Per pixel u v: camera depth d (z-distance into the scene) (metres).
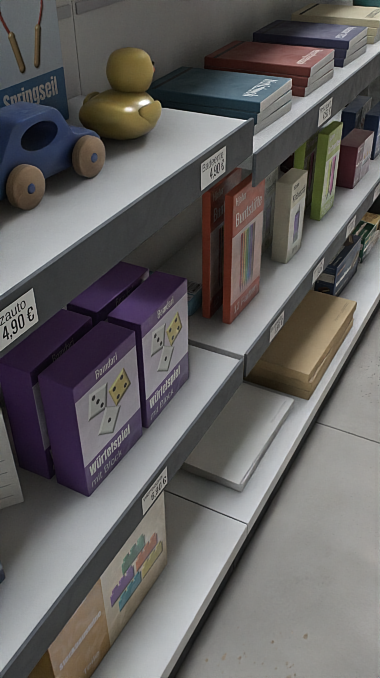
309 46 0.983
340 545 1.139
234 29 1.044
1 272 0.431
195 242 1.098
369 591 1.067
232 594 1.067
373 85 1.738
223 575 0.971
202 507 1.045
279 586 1.077
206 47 0.980
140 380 0.706
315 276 1.043
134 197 0.521
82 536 0.627
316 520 1.182
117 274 0.742
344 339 1.398
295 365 1.224
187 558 0.970
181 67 0.852
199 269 1.026
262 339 0.886
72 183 0.546
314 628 1.018
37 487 0.677
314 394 1.258
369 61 0.990
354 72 0.942
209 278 0.880
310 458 1.303
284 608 1.046
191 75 0.820
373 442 1.335
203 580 0.940
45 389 0.604
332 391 1.461
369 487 1.241
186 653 0.982
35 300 0.428
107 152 0.601
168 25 0.874
